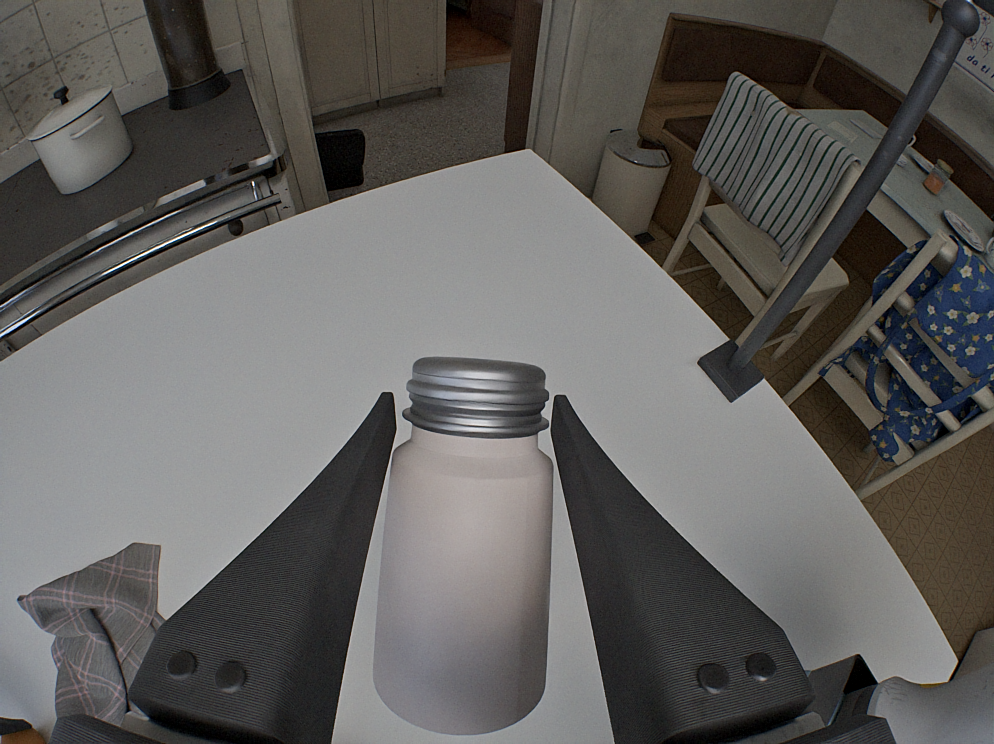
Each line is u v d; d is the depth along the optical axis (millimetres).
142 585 302
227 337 453
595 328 492
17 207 538
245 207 570
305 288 497
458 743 272
